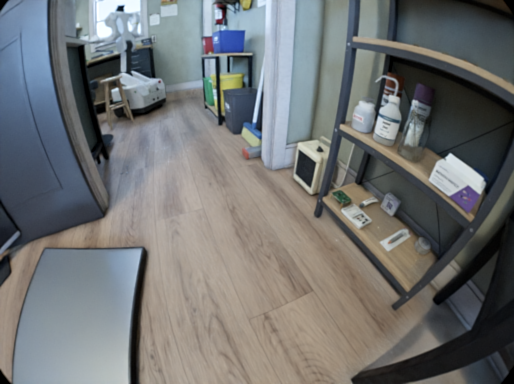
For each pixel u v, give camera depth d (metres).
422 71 0.446
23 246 0.571
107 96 1.619
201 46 2.975
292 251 0.719
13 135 0.378
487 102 0.273
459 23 0.236
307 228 0.808
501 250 0.197
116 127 1.848
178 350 0.424
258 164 1.196
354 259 0.681
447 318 0.417
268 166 1.157
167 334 0.458
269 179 1.076
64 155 0.566
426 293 0.522
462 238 0.287
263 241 0.755
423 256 0.528
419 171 0.386
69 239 0.677
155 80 2.159
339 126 0.599
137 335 0.437
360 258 0.682
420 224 0.609
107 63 2.409
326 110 0.962
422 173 0.380
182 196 0.952
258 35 1.321
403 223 0.656
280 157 1.112
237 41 1.354
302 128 1.077
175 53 2.867
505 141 0.248
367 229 0.641
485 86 0.170
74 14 0.521
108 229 0.755
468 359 0.088
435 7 0.276
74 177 0.633
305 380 0.367
